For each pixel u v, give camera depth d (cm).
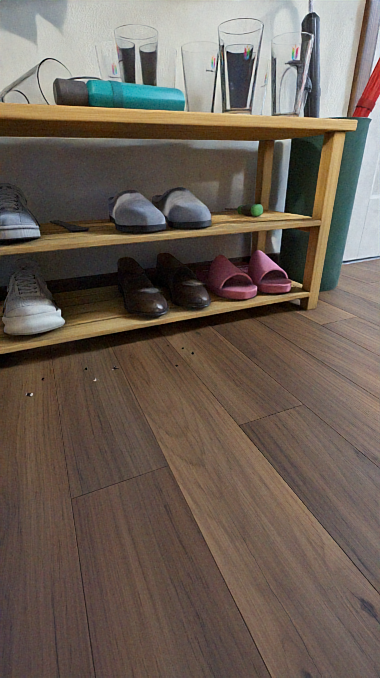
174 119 61.0
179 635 29.5
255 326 86.6
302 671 27.3
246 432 52.0
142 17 81.0
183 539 37.2
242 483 43.7
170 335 82.7
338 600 31.8
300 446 49.3
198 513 40.0
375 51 108.1
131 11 79.7
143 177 95.8
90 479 44.6
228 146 101.8
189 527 38.4
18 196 70.4
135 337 81.9
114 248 100.6
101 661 28.1
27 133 71.7
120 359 72.6
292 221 83.6
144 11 80.7
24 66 76.1
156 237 69.3
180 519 39.3
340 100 110.2
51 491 43.0
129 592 32.6
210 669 27.5
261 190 104.4
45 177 86.4
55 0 73.8
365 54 105.5
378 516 39.3
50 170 86.2
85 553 36.0
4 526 38.8
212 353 74.3
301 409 56.8
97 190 92.4
